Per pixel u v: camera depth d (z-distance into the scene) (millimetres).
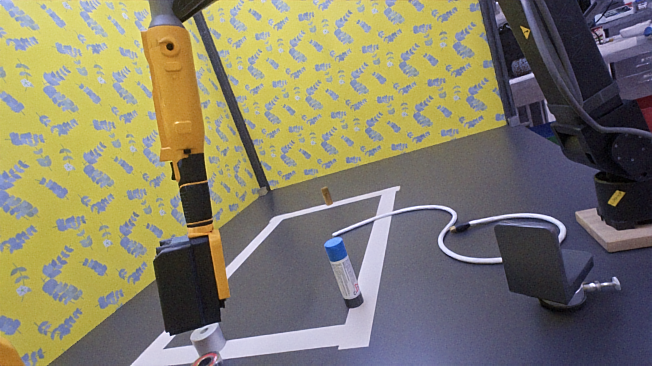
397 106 1253
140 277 832
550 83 394
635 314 318
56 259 673
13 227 622
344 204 935
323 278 581
